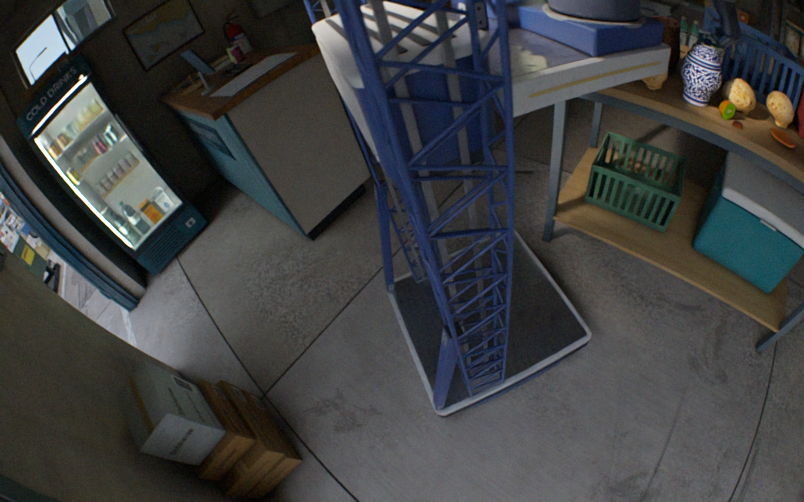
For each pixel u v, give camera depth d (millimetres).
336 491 1058
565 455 972
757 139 539
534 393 1139
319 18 2701
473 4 241
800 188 484
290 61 1265
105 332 1109
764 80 556
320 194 1769
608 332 1199
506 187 375
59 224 1340
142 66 1745
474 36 265
